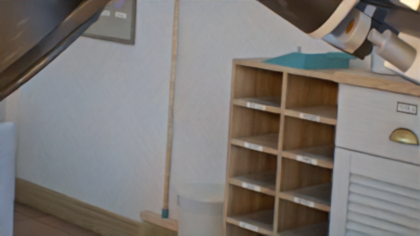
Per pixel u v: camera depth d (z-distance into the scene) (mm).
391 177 2757
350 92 2847
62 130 4612
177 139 4029
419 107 2678
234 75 3343
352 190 2862
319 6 356
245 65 3303
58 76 4614
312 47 3485
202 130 3918
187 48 3958
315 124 3327
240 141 3337
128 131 4257
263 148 3262
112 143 4342
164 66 4065
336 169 2898
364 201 2833
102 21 4327
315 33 369
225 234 3414
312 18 361
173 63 3931
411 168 2707
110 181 4366
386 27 417
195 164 3957
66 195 4602
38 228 4441
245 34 3720
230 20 3774
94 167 4446
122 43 4257
